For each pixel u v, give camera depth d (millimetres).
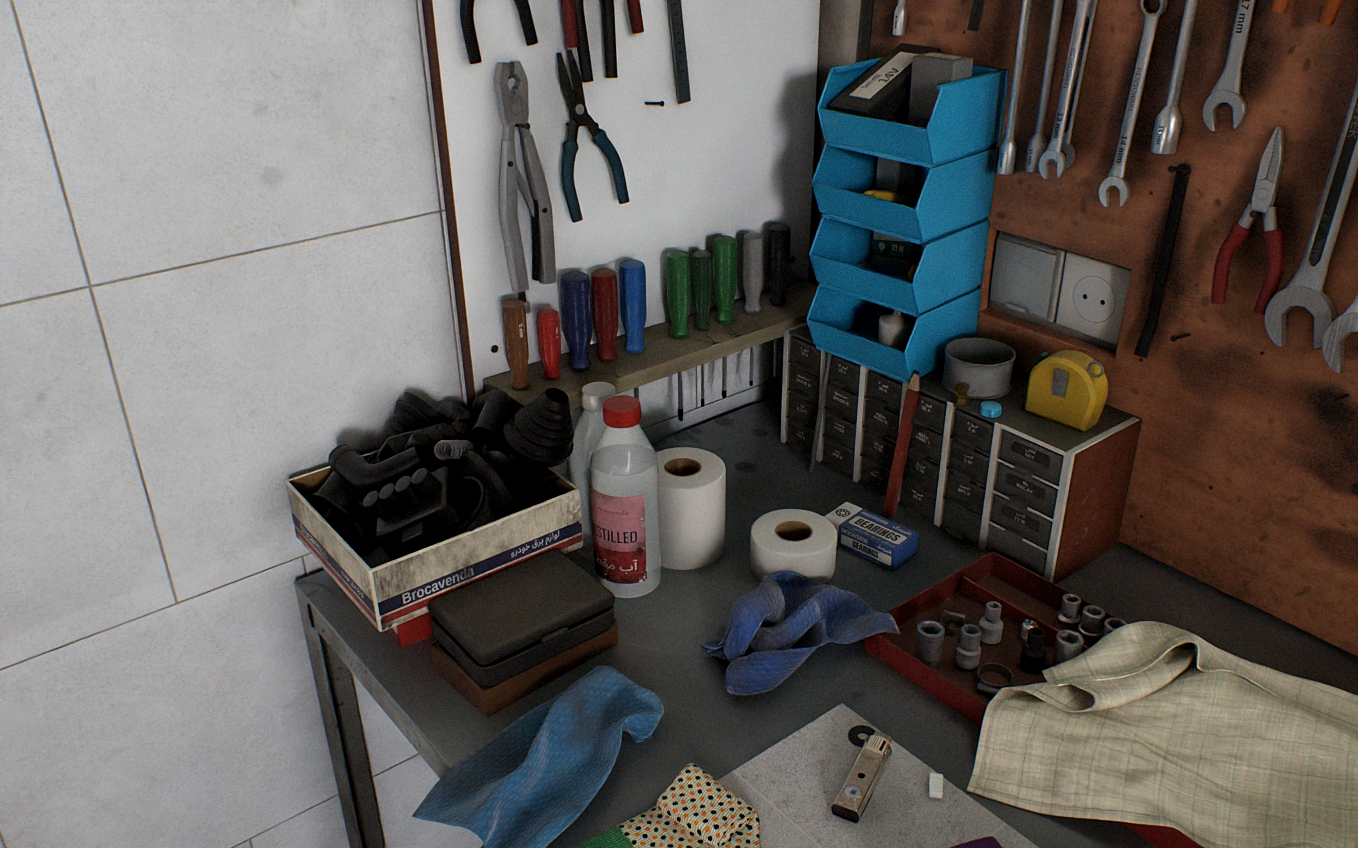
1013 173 1186
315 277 1085
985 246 1238
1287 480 1052
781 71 1339
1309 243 945
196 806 1216
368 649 1079
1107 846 865
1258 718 930
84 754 1112
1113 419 1151
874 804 900
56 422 982
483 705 990
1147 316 1106
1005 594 1147
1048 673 1003
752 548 1170
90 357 981
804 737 967
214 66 959
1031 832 877
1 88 868
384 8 1033
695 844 859
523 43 1112
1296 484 1047
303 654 1233
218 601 1144
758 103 1334
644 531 1113
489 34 1086
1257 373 1044
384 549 1054
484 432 1122
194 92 956
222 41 956
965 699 982
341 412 1155
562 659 1035
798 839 870
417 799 1421
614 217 1260
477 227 1154
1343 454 1004
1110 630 1033
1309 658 1058
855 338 1243
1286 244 988
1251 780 895
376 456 1125
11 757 1066
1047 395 1139
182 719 1167
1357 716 984
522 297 1187
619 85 1201
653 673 1045
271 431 1114
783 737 971
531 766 903
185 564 1107
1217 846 843
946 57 1125
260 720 1228
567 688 1008
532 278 1197
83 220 938
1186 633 996
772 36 1311
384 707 1047
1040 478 1125
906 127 1103
